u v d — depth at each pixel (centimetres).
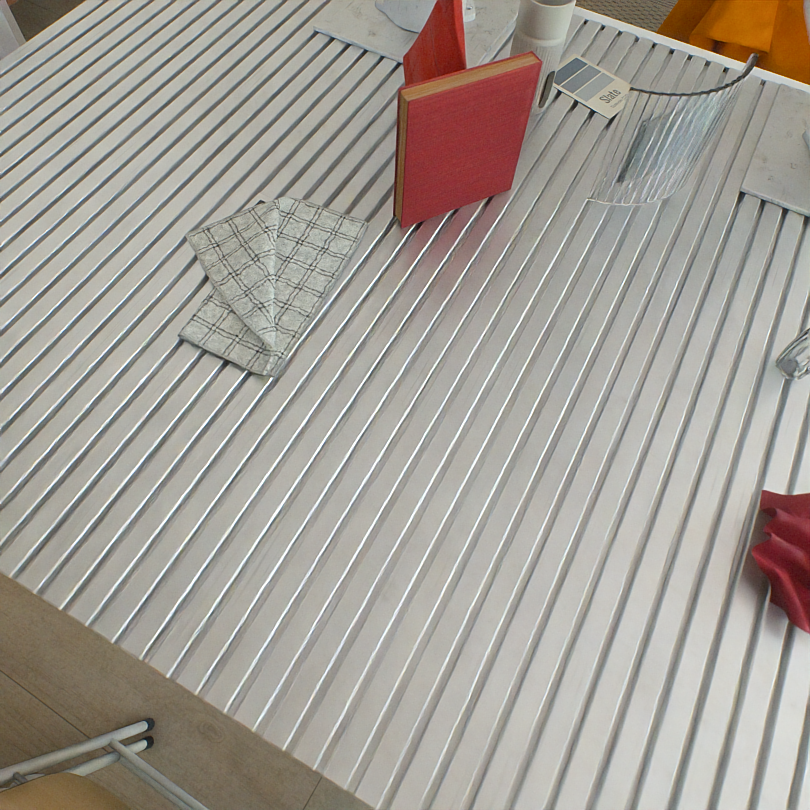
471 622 67.8
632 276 91.9
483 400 80.9
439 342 83.4
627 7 255.1
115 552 68.4
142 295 84.8
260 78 107.5
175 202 93.1
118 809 89.9
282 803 121.2
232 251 87.4
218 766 123.7
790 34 172.9
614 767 60.8
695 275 91.0
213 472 73.3
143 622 65.1
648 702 63.7
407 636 65.7
